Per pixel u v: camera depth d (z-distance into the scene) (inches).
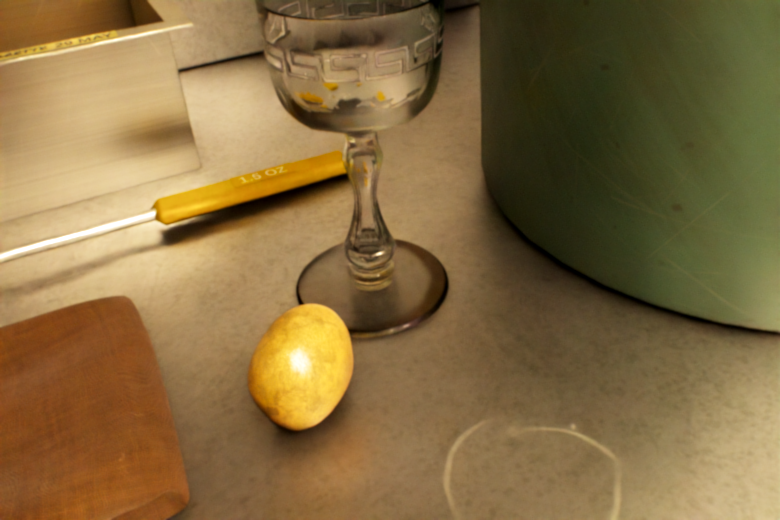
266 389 10.95
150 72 16.99
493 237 15.93
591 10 11.39
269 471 11.26
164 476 10.37
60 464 10.50
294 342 10.90
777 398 11.98
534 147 14.07
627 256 13.47
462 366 12.87
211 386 12.75
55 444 10.93
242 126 20.79
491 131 15.95
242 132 20.49
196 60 24.21
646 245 13.06
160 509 10.57
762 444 11.26
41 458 10.74
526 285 14.57
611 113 12.08
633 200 12.69
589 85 12.14
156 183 18.43
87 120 16.91
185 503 10.60
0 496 10.02
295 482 11.08
